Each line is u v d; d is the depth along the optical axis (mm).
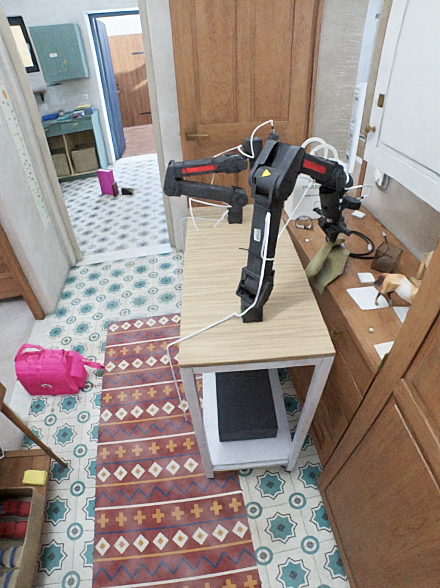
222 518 1263
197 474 1412
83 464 1437
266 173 648
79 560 1119
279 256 1104
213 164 1102
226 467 1308
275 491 1350
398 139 844
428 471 561
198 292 974
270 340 830
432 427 552
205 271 1050
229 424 1336
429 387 551
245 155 1090
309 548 1160
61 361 1603
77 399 1712
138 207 3465
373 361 809
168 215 2606
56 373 1608
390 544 711
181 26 1451
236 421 1345
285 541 1187
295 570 1101
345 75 1822
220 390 1461
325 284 1041
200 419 980
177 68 1603
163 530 1224
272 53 1619
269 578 1084
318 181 859
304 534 1204
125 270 2590
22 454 1268
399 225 1237
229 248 1146
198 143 1948
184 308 924
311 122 1982
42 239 2124
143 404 1689
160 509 1291
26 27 3244
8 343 2024
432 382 541
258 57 1626
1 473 1200
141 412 1654
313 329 853
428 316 533
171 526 1237
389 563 718
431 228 1051
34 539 988
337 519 1081
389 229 1312
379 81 851
